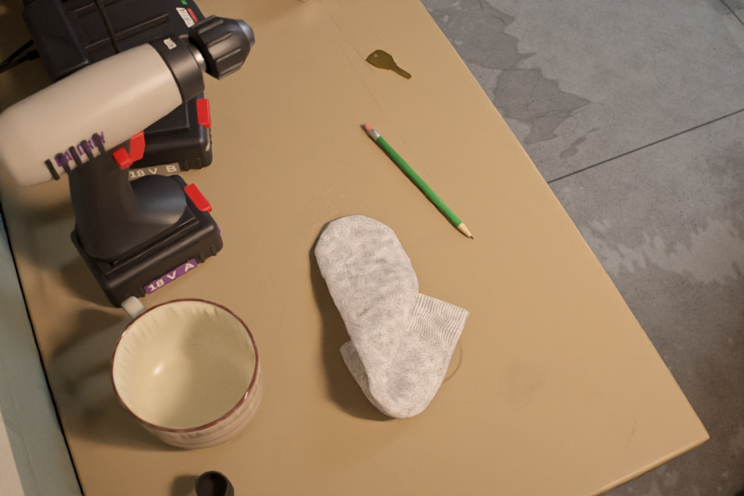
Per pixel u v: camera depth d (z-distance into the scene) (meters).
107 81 0.560
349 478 0.661
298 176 0.806
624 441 0.672
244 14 0.915
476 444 0.673
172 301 0.652
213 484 0.645
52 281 0.752
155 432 0.617
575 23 2.116
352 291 0.717
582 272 0.751
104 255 0.681
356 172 0.808
